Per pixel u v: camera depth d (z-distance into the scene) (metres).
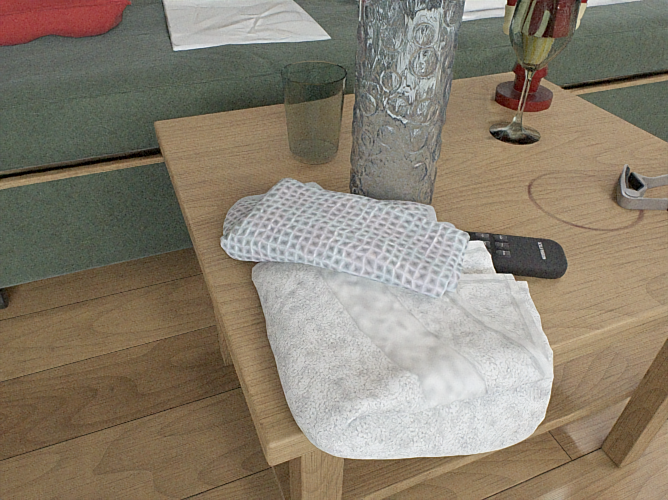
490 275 0.443
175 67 0.894
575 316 0.438
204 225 0.526
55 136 0.838
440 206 0.563
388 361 0.352
